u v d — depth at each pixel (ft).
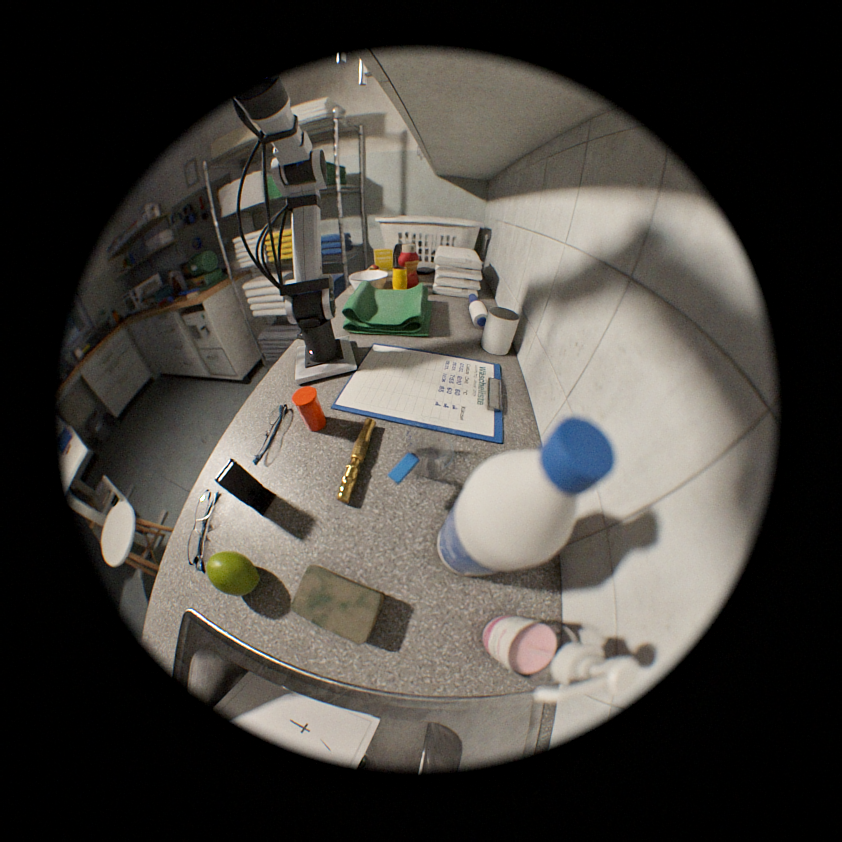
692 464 0.318
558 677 0.227
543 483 0.328
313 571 0.691
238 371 5.239
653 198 0.317
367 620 0.592
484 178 2.835
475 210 3.549
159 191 2.221
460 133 1.026
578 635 0.495
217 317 4.124
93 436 3.508
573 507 0.333
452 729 0.332
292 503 0.963
